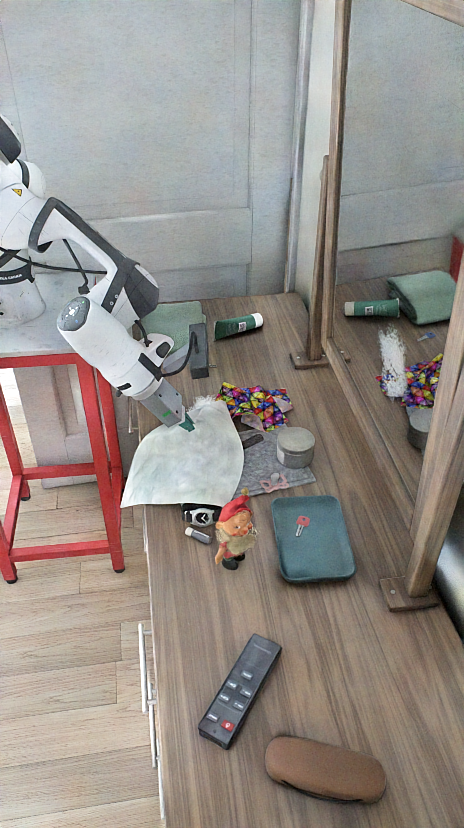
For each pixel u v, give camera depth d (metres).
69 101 1.670
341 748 0.881
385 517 1.241
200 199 1.904
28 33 1.561
